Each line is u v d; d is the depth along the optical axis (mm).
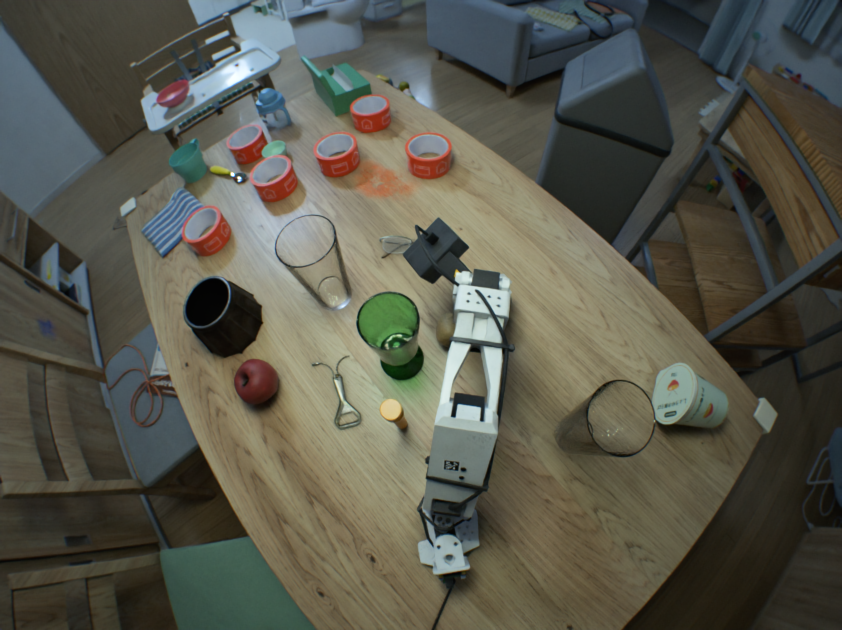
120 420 747
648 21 2871
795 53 1745
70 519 606
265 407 516
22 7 876
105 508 763
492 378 325
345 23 2122
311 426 504
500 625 375
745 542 903
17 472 391
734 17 1932
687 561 908
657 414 479
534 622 374
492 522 442
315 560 418
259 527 435
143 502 951
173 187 743
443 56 2222
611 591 385
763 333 781
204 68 1172
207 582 584
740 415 484
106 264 1510
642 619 835
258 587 589
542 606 384
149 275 629
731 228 943
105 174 1873
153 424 742
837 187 368
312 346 559
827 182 388
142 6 1424
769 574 825
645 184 1015
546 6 1946
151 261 645
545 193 691
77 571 394
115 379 796
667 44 2589
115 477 900
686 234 930
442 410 292
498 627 374
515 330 565
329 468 478
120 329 1338
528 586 399
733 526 939
